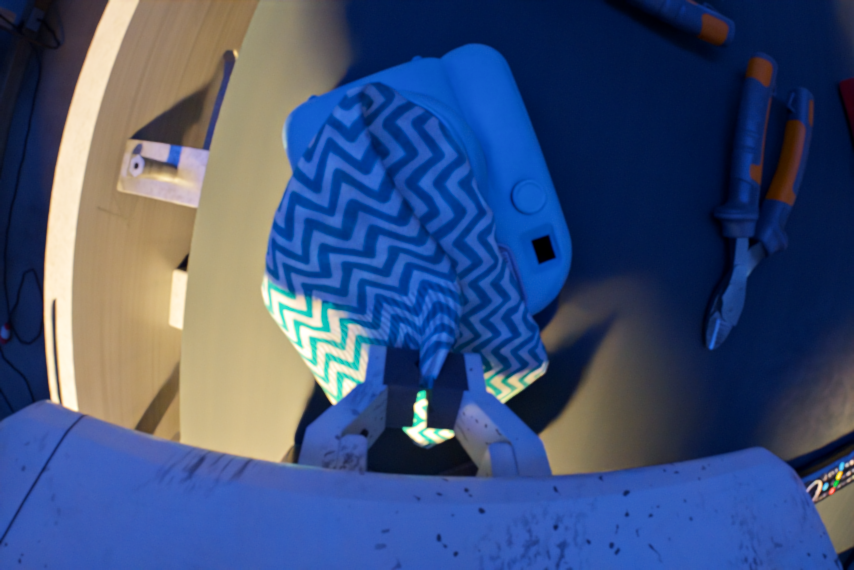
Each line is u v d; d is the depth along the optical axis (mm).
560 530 56
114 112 187
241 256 189
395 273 111
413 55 180
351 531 51
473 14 178
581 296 200
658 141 191
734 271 190
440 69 143
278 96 179
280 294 121
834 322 215
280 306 125
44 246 961
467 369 102
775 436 223
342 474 61
